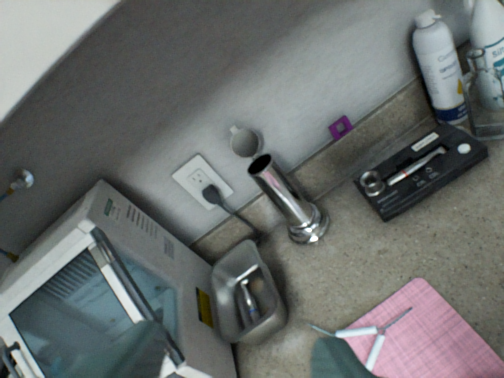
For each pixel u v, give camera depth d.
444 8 0.517
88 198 0.479
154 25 0.439
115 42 0.439
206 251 0.659
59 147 0.497
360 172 0.625
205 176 0.578
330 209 0.607
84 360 0.074
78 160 0.516
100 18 0.165
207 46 0.472
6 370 0.571
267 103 0.541
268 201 0.627
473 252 0.388
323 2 0.473
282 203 0.538
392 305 0.409
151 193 0.581
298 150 0.604
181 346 0.414
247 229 0.653
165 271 0.495
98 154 0.519
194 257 0.620
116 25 0.427
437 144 0.515
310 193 0.641
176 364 0.389
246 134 0.522
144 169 0.553
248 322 0.538
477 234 0.400
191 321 0.466
